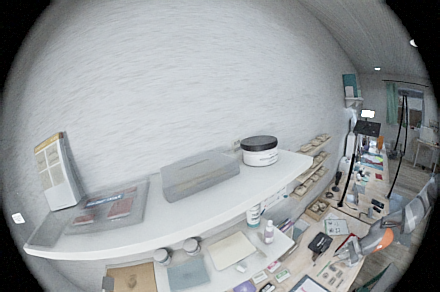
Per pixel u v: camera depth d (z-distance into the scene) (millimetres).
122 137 258
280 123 471
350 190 764
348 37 641
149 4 185
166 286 230
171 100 293
